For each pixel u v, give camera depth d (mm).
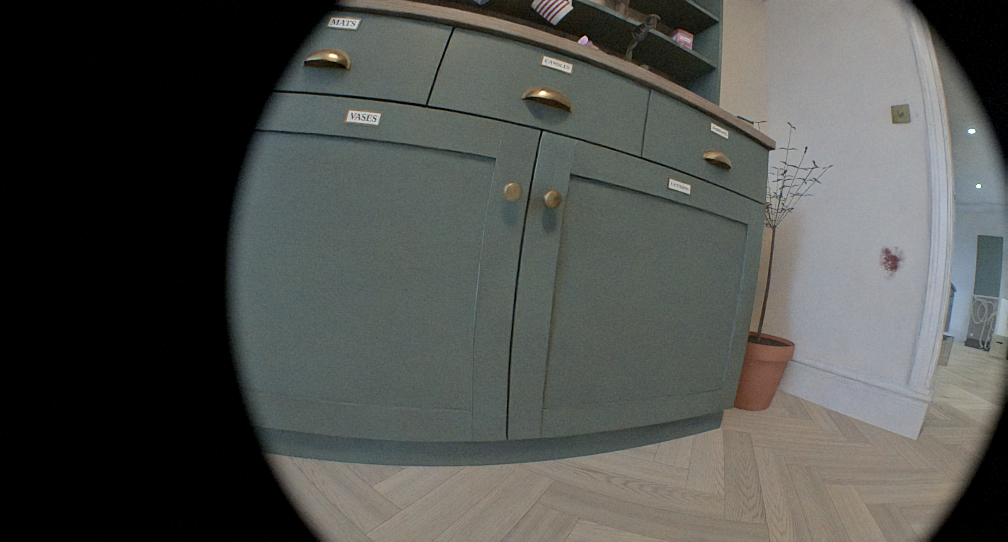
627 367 747
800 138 1420
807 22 1309
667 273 773
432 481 517
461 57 481
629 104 666
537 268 613
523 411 625
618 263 706
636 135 684
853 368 1126
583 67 603
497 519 469
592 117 629
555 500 560
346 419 443
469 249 553
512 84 539
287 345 385
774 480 684
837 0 1123
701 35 1173
